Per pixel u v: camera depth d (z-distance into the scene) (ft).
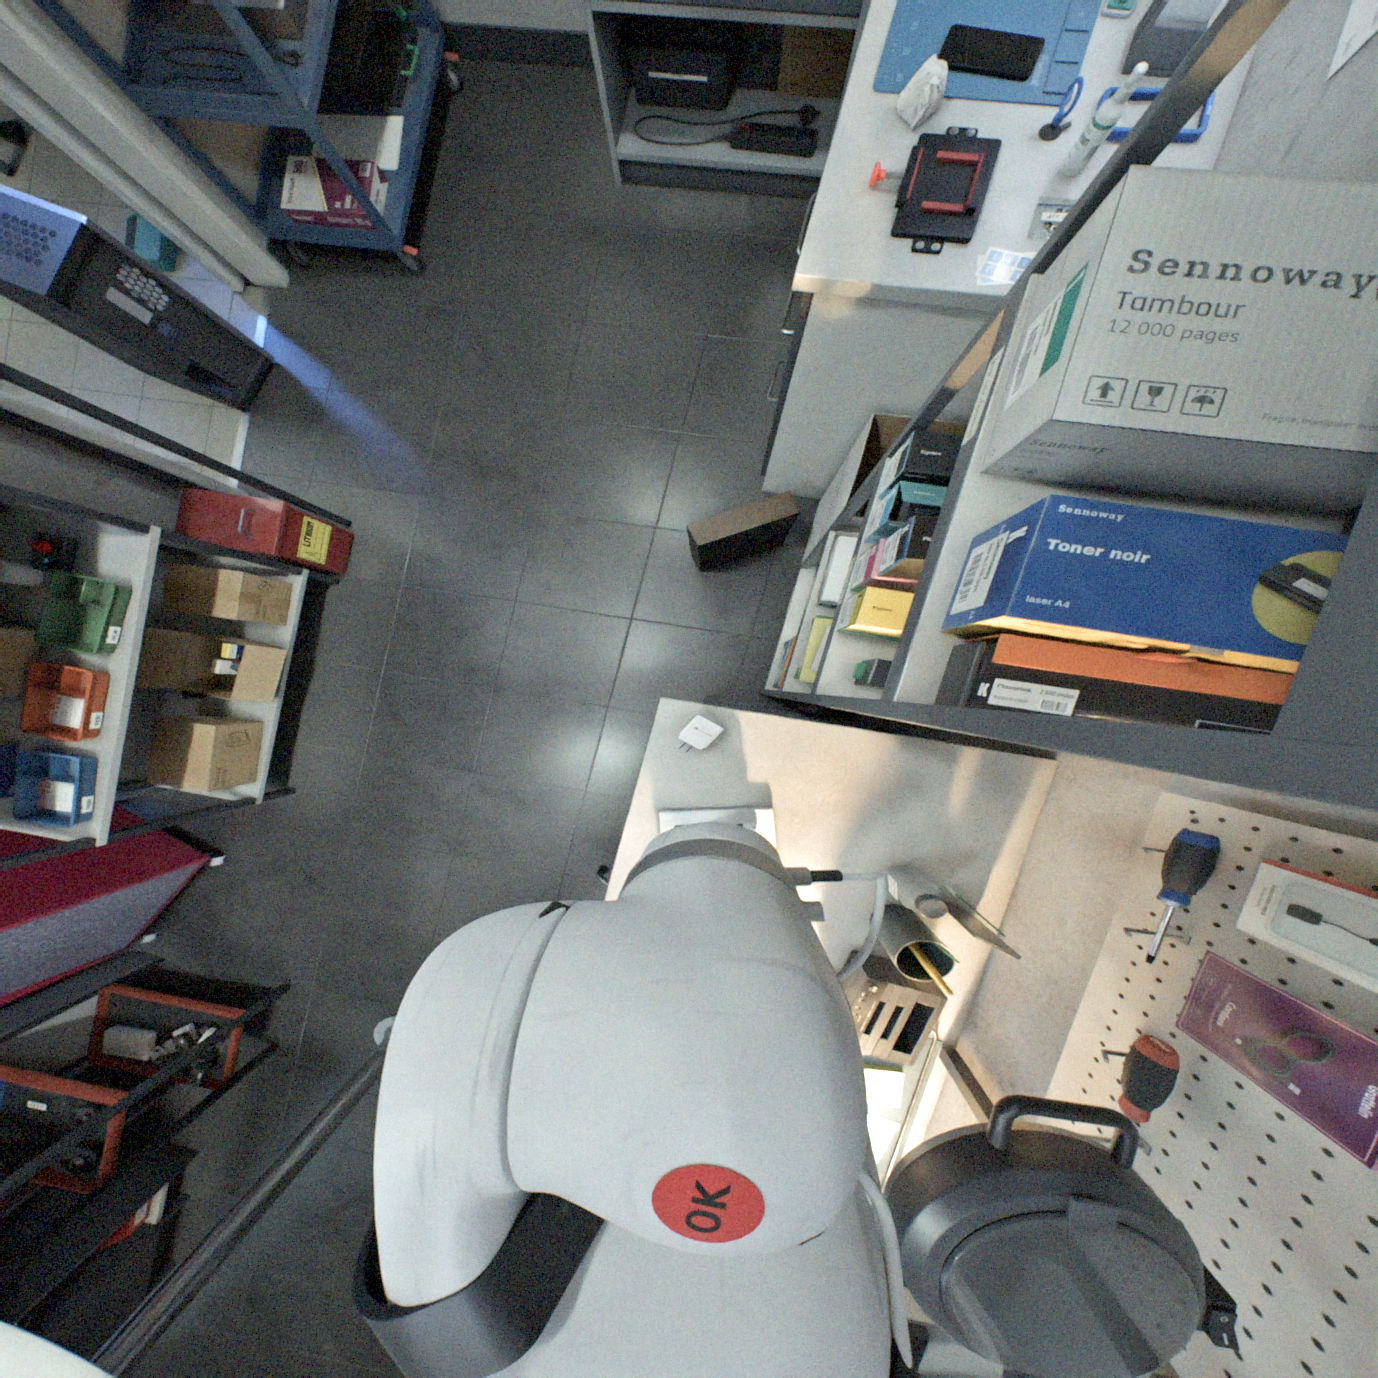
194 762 4.506
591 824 5.295
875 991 1.949
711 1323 0.312
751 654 5.036
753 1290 0.323
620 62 4.118
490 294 4.962
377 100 4.468
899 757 2.110
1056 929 1.852
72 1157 4.151
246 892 5.658
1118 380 1.026
